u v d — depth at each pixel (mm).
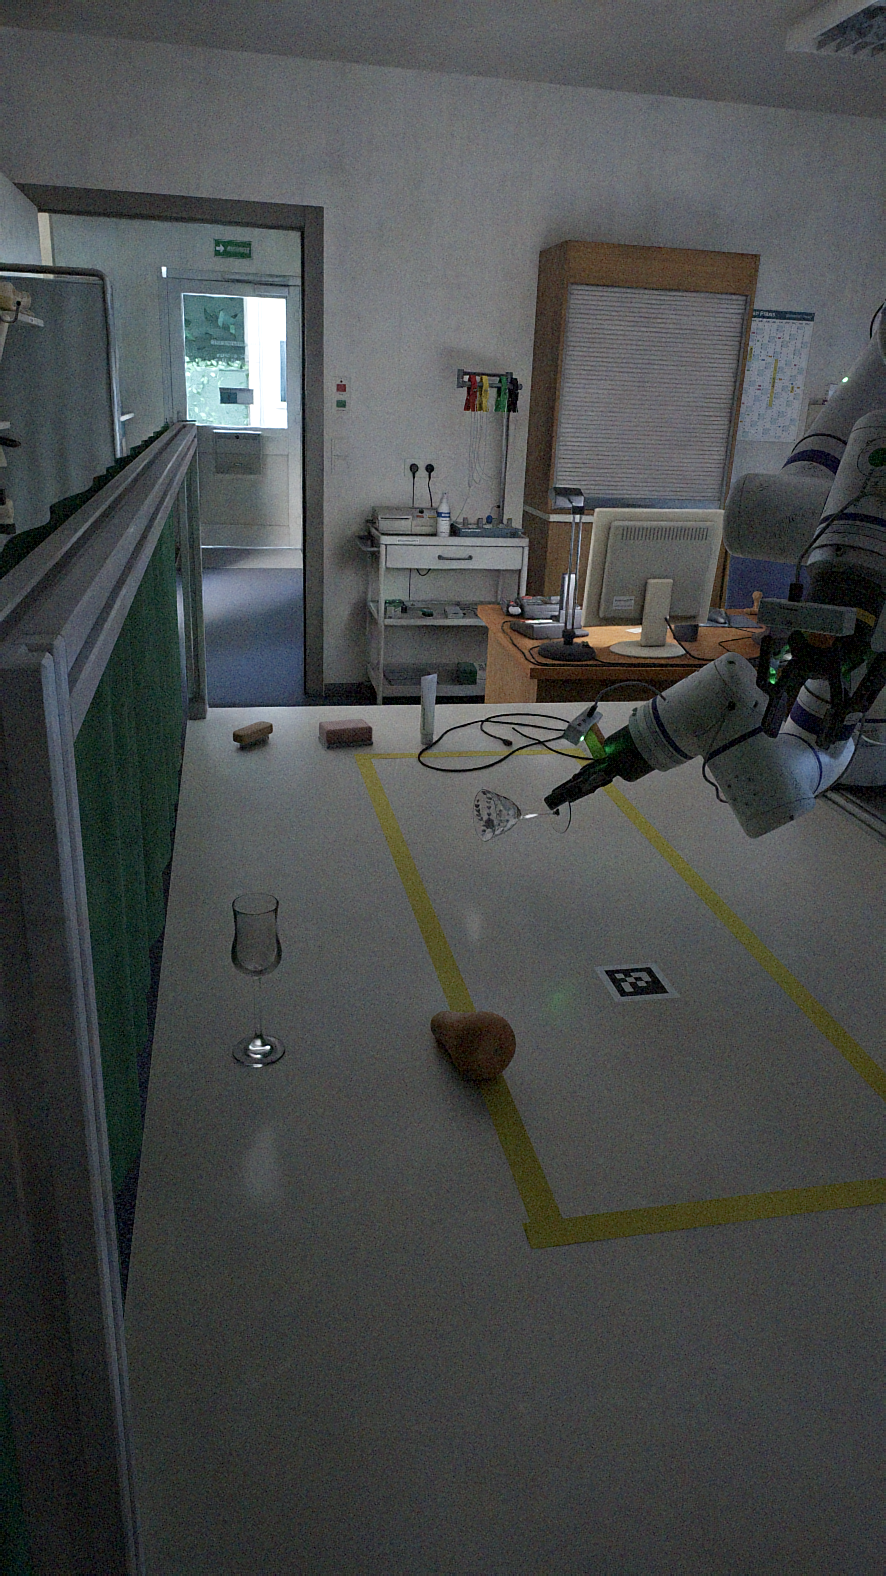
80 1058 362
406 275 4394
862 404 1308
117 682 972
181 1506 657
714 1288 837
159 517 857
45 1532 436
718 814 1800
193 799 1763
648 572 2746
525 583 4446
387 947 1325
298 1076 1070
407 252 4364
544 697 2692
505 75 4161
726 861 1617
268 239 8406
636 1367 766
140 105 4009
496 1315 804
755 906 1477
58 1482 429
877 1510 674
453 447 4676
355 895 1456
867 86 4091
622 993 1245
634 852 1634
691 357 4365
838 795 1826
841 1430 725
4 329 2520
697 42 3678
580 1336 789
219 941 1321
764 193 4550
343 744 2046
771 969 1313
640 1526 658
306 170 4190
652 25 3531
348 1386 741
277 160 4159
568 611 2972
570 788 1486
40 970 347
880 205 4660
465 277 4440
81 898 369
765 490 1222
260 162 4150
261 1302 806
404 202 4297
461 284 4447
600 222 4465
